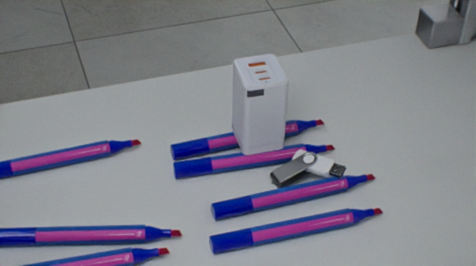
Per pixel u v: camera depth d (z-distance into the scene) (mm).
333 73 899
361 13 2673
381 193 756
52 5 2662
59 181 757
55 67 2400
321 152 788
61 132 811
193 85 876
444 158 796
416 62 919
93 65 2412
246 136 753
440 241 712
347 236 713
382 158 793
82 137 806
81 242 690
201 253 694
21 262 682
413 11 2691
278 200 729
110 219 722
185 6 2678
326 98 864
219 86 876
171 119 831
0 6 2650
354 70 905
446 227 725
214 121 830
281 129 759
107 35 2536
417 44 947
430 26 925
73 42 2503
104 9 2652
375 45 944
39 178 760
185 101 854
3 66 2398
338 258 694
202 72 894
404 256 697
